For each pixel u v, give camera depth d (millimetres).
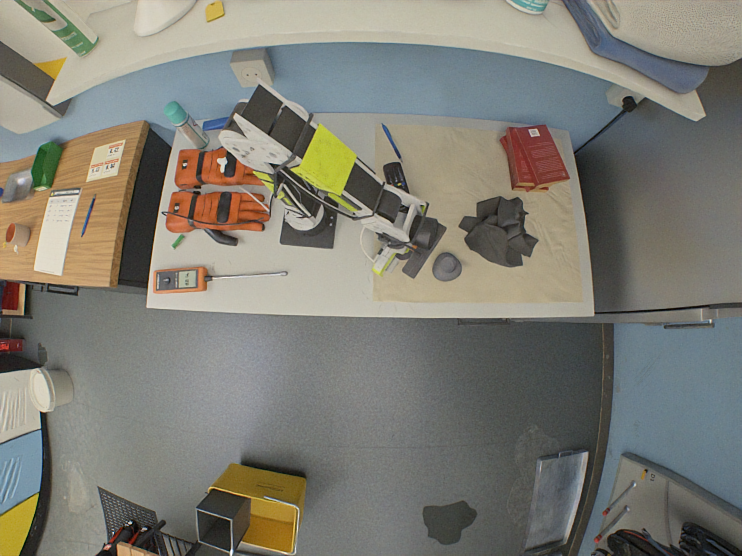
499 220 719
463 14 319
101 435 1447
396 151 769
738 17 225
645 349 1205
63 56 422
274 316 1580
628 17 225
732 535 636
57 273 682
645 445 1047
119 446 1441
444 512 1404
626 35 243
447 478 1439
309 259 735
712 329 772
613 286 733
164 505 1385
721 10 224
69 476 1368
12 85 403
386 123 797
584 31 314
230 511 1026
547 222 750
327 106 779
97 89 578
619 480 1098
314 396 1513
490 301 717
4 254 700
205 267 732
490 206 751
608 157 730
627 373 1315
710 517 666
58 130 689
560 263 733
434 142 787
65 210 715
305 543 1371
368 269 731
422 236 500
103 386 1502
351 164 402
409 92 716
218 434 1474
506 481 1430
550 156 703
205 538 984
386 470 1449
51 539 1291
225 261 734
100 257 696
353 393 1516
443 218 751
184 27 321
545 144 709
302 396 1513
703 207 407
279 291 722
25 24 362
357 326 1572
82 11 346
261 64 571
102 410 1476
